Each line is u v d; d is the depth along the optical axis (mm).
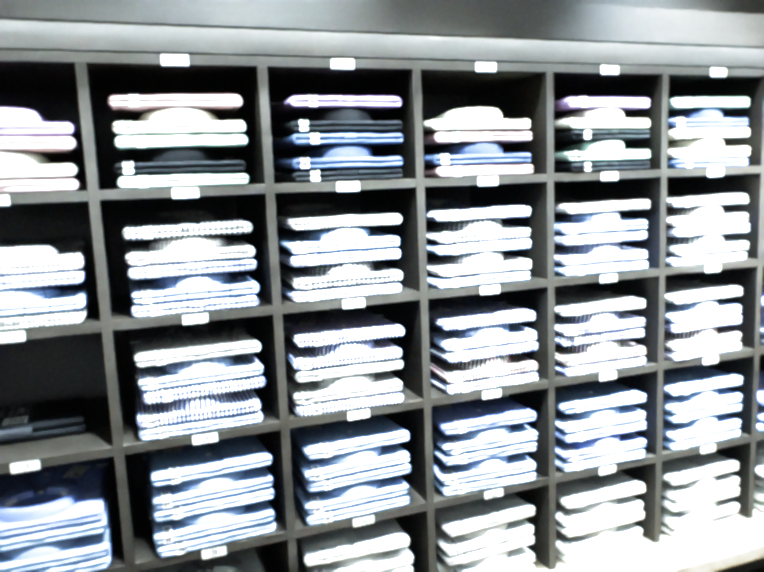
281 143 1403
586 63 1532
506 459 1604
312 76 1432
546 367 1599
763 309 1850
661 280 1674
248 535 1399
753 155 1757
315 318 1588
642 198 1701
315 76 1434
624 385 1825
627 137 1596
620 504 1734
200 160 1285
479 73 1482
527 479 1606
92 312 1362
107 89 1493
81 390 1596
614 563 1684
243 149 1512
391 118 1524
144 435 1303
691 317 1723
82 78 1192
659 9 1470
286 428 1394
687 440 1769
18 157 1184
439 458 1566
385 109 1431
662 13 1474
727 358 1778
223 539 1378
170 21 1145
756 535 1787
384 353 1449
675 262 1696
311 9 1221
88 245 1564
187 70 1305
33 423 1328
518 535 1630
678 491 1789
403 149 1476
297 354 1435
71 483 1382
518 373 1590
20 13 1070
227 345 1344
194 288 1306
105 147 1552
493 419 1562
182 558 1354
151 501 1387
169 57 1236
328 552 1469
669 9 1479
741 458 1876
